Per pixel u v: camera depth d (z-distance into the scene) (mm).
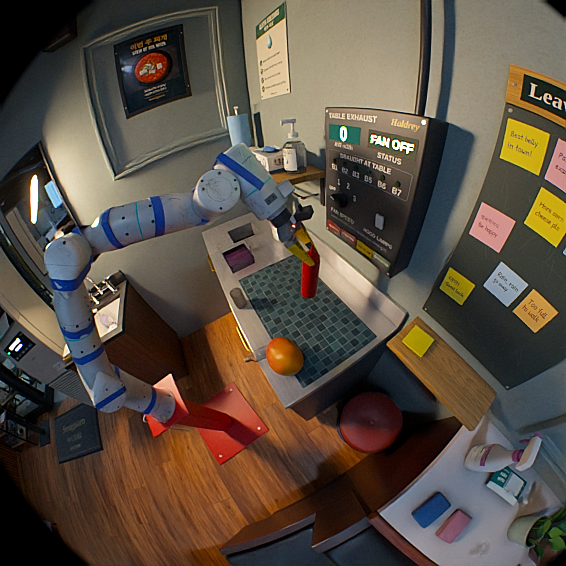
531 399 300
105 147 522
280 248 1034
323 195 743
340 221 603
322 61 378
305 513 563
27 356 357
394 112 279
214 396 1301
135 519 437
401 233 427
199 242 1252
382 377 1046
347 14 212
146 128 619
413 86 269
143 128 608
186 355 1532
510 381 351
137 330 925
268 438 1128
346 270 842
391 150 335
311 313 762
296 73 480
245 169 397
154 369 1065
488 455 304
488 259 330
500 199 257
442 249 436
